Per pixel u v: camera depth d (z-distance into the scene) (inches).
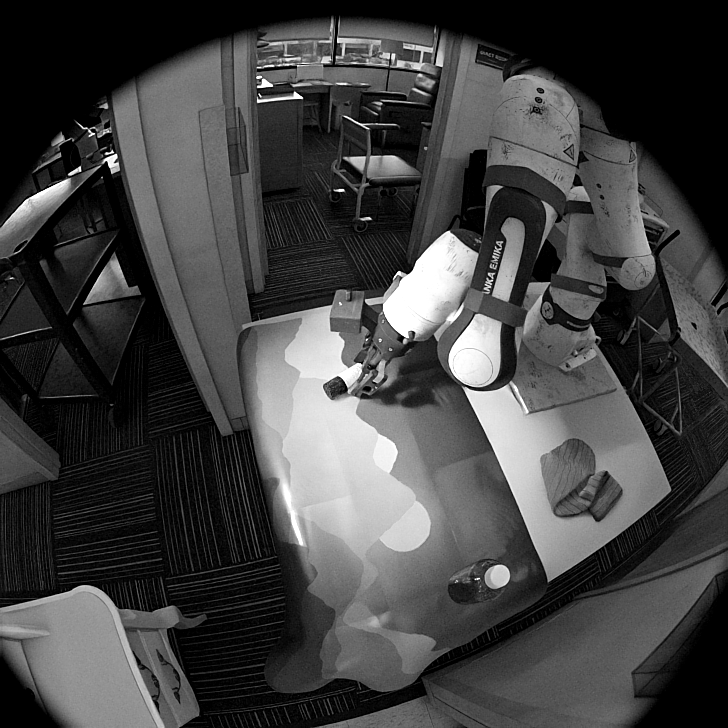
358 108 141.44
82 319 65.98
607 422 28.10
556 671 26.26
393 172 82.73
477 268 14.23
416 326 20.52
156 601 49.87
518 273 13.34
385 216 99.00
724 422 76.18
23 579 46.55
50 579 47.99
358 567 21.92
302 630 21.47
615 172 13.03
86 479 57.84
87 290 45.54
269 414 26.09
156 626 31.44
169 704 24.81
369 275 84.91
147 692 19.95
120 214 49.64
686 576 25.63
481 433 26.66
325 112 132.86
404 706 44.99
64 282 45.57
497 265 13.57
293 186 101.17
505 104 9.88
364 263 87.03
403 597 21.18
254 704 43.87
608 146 11.66
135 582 50.79
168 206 26.75
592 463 25.72
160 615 34.25
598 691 17.12
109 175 41.57
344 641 19.55
